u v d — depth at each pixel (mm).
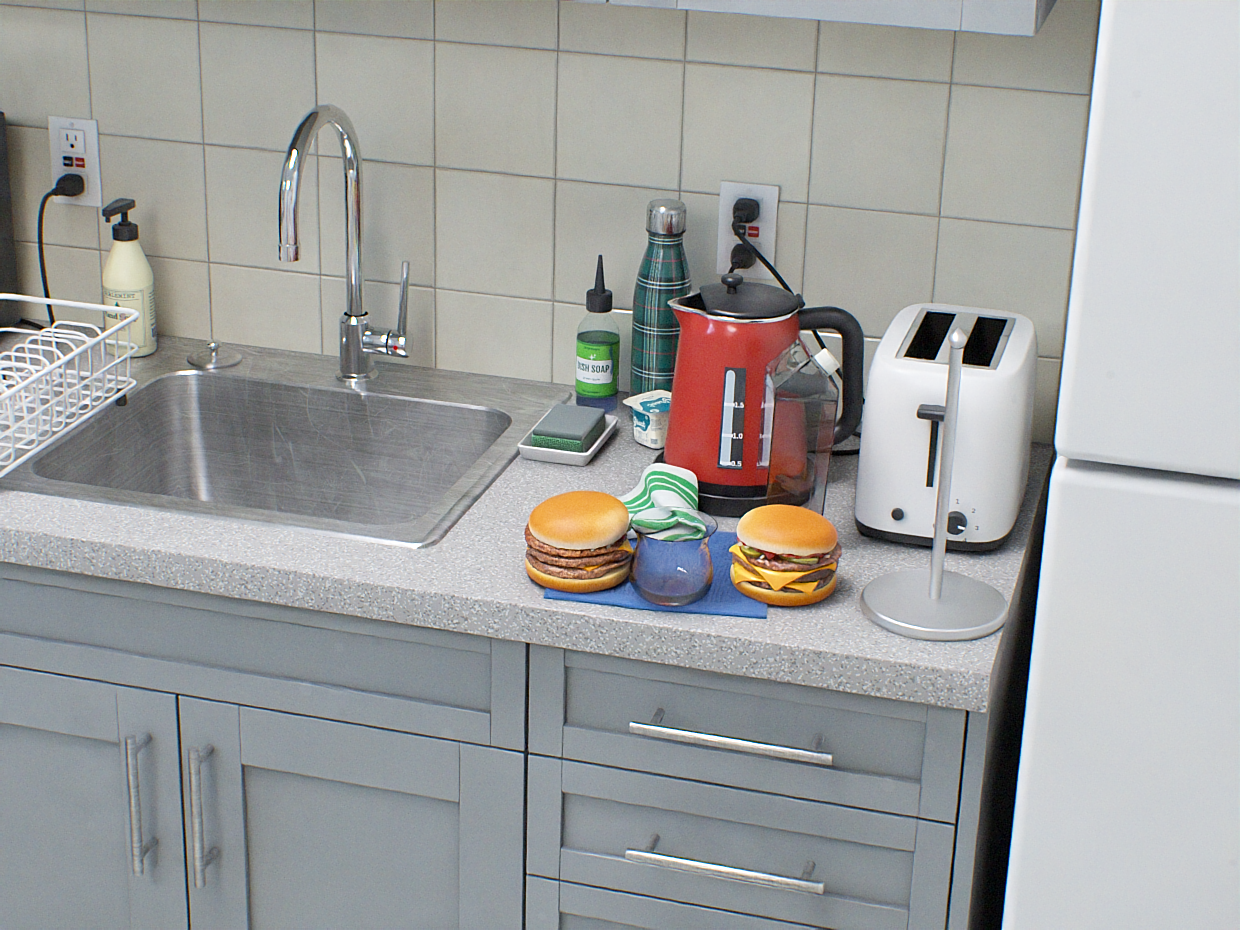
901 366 2219
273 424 2699
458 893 2314
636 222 2608
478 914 2307
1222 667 1832
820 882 2131
